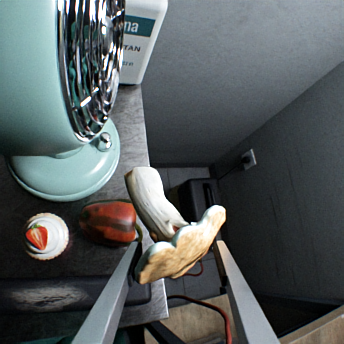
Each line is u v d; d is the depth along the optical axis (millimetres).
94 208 322
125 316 336
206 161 1455
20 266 311
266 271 1046
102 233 311
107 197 390
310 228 818
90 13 115
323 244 760
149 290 333
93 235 319
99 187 380
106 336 67
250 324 67
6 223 323
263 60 642
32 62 105
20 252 317
